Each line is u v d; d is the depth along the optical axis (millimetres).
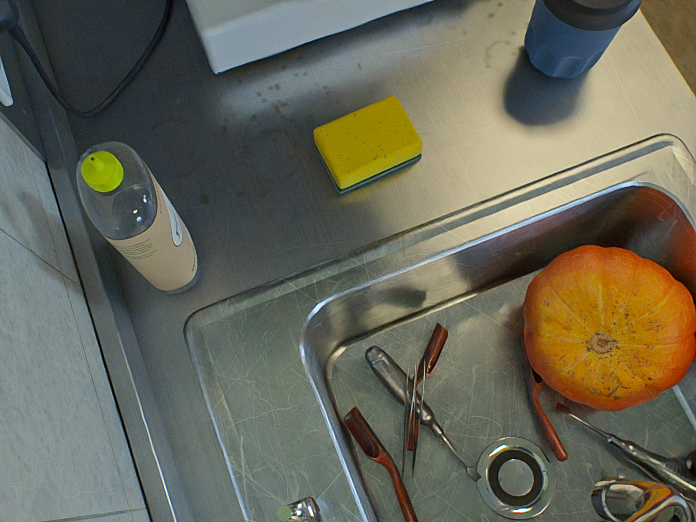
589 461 770
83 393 498
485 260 734
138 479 550
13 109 584
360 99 719
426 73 729
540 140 704
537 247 768
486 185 689
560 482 763
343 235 673
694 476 743
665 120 711
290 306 648
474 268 746
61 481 401
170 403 623
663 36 1799
